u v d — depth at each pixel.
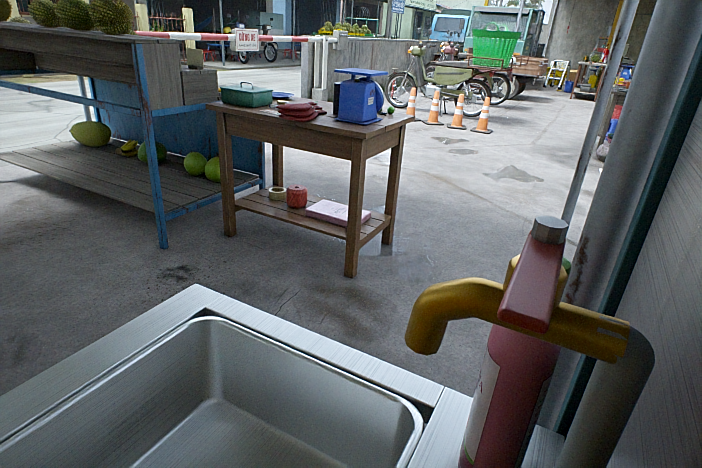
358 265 2.397
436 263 2.479
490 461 0.378
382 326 1.918
